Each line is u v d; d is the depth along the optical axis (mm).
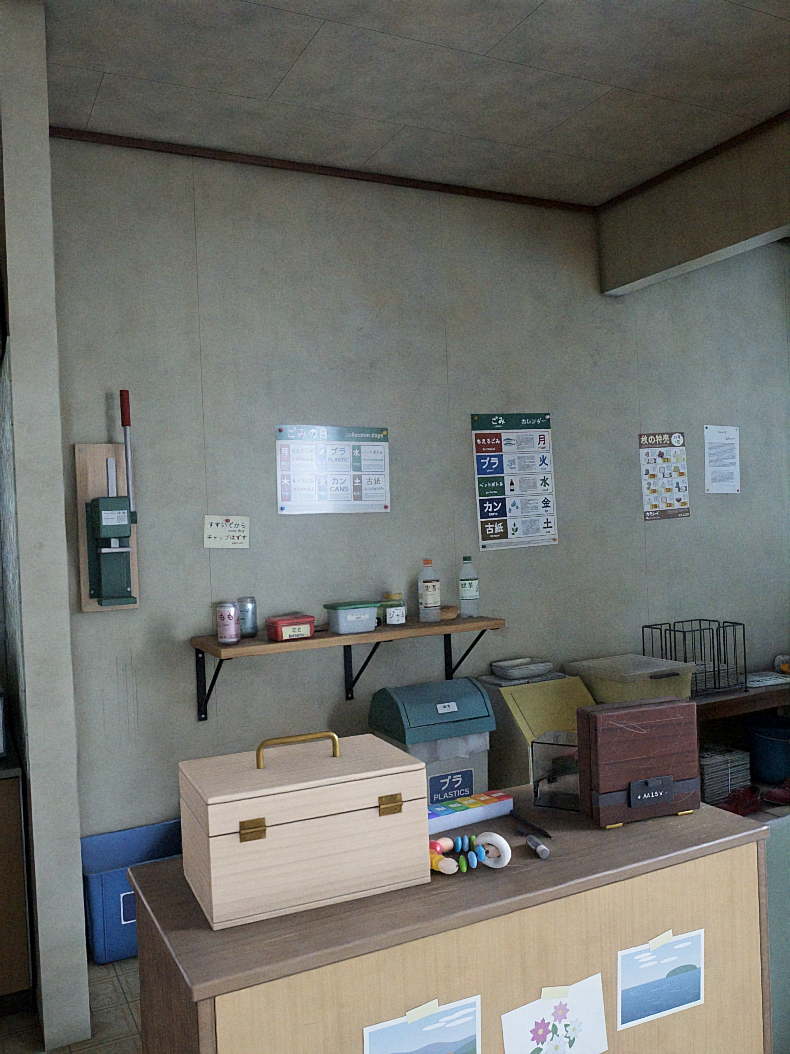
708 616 3869
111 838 2674
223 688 2895
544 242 3506
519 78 2506
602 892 1104
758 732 3682
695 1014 1171
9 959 2091
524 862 1145
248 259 2957
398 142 2902
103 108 2570
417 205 3251
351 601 3105
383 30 2227
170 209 2843
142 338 2796
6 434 2160
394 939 969
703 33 2301
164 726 2807
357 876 1056
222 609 2620
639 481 3705
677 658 3784
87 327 2722
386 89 2537
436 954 997
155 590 2802
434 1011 993
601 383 3623
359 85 2507
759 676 3783
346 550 3100
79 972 2032
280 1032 912
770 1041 1234
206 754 2866
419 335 3245
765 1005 1231
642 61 2436
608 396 3638
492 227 3397
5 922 2089
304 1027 924
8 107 1995
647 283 3486
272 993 909
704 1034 1178
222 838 991
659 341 3768
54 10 2071
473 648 3326
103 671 2726
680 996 1159
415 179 3228
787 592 4097
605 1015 1103
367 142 2891
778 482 4082
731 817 1273
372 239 3166
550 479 3497
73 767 2035
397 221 3212
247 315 2953
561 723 3050
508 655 3396
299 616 2719
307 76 2442
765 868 1234
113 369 2755
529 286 3470
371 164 3073
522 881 1085
